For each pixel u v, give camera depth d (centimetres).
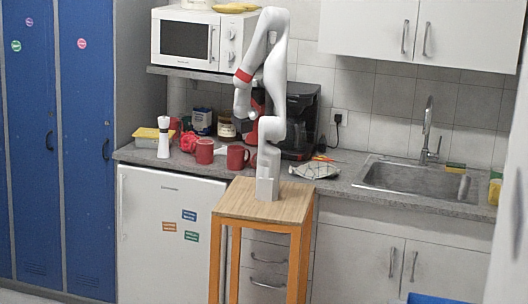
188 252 325.4
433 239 291.7
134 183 324.3
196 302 331.6
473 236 286.1
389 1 297.6
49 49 326.0
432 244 292.4
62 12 318.6
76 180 341.2
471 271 290.4
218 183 311.1
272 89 266.4
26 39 328.3
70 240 352.1
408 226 293.5
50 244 356.7
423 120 336.5
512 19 284.6
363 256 303.4
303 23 342.5
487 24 288.1
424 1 293.2
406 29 298.5
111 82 320.6
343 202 299.5
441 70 327.6
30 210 354.7
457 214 281.6
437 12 292.8
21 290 372.5
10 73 336.2
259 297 325.0
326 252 308.3
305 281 304.9
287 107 326.9
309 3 338.9
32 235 358.7
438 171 328.4
